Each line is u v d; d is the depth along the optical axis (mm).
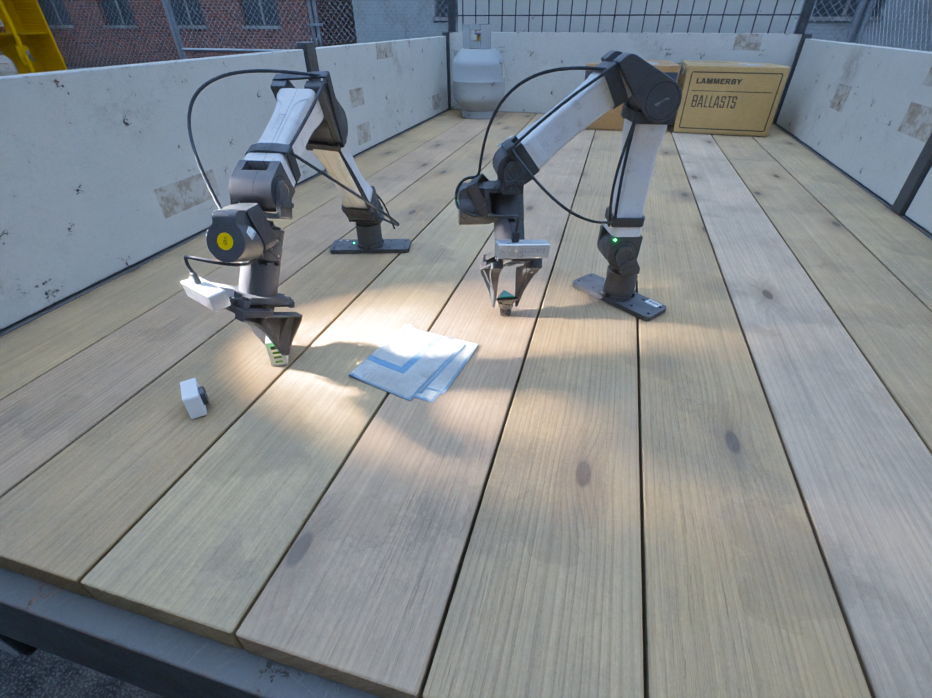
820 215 1404
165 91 1123
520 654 434
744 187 1637
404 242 1208
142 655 473
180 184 1203
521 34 2720
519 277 892
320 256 1162
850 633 455
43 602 512
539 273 1085
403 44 2286
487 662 429
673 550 519
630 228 866
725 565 505
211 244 635
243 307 687
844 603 473
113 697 1147
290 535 535
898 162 1461
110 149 1020
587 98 737
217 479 600
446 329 889
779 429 675
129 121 1051
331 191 1604
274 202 684
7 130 841
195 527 543
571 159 1963
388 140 2279
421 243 1230
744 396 731
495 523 547
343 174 967
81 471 610
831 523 547
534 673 422
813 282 1054
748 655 434
